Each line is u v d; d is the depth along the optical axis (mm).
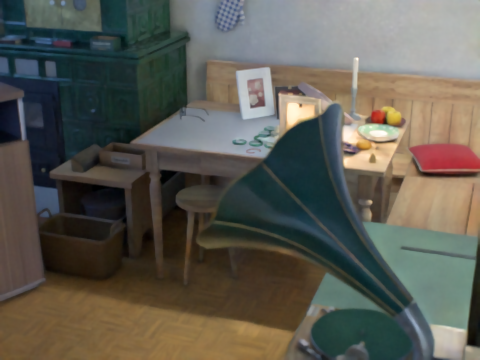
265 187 1531
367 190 3279
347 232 1603
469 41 4064
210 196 3729
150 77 4206
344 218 1607
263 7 4377
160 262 3810
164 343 3320
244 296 3698
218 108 4077
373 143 3521
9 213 3530
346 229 1604
